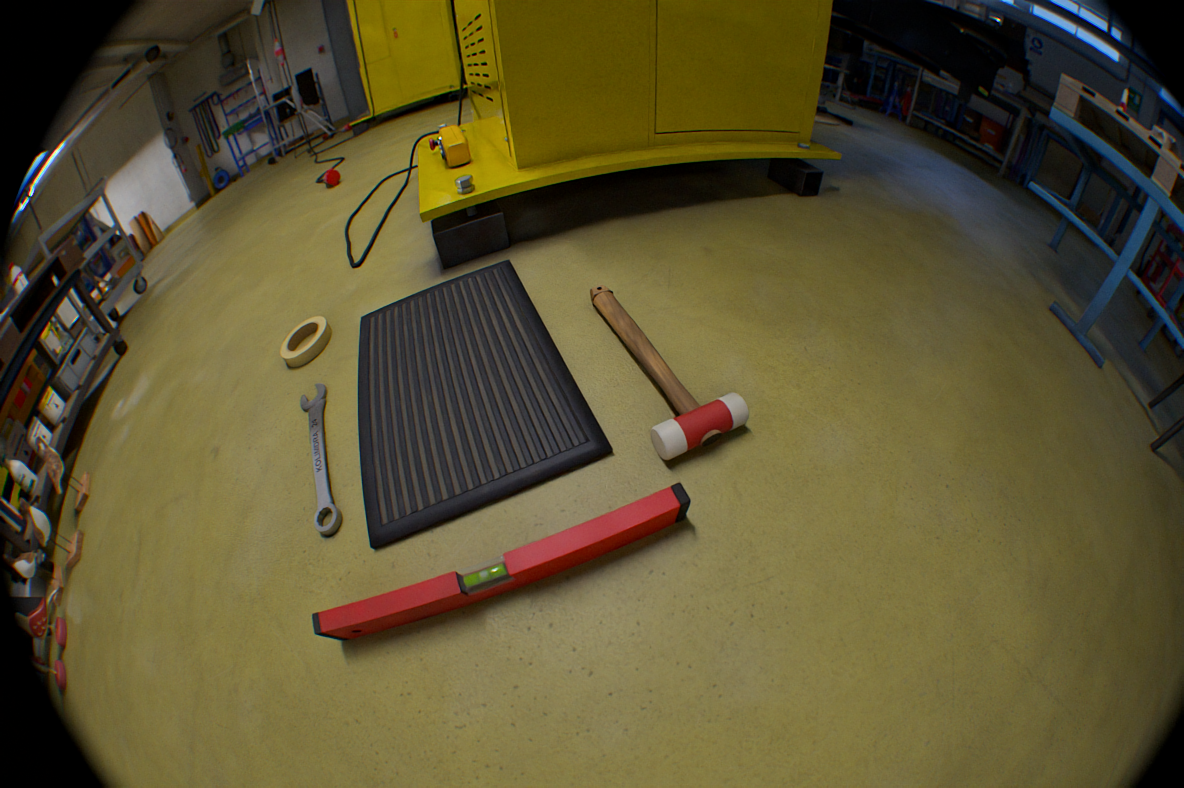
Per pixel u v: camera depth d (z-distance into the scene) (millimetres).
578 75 549
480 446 433
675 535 378
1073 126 315
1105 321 700
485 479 408
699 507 395
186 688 200
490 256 697
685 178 926
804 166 845
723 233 731
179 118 1848
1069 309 694
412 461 421
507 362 510
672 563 361
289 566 341
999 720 196
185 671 215
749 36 560
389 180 1127
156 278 1241
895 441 432
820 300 601
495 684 290
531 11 414
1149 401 449
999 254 835
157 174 1932
